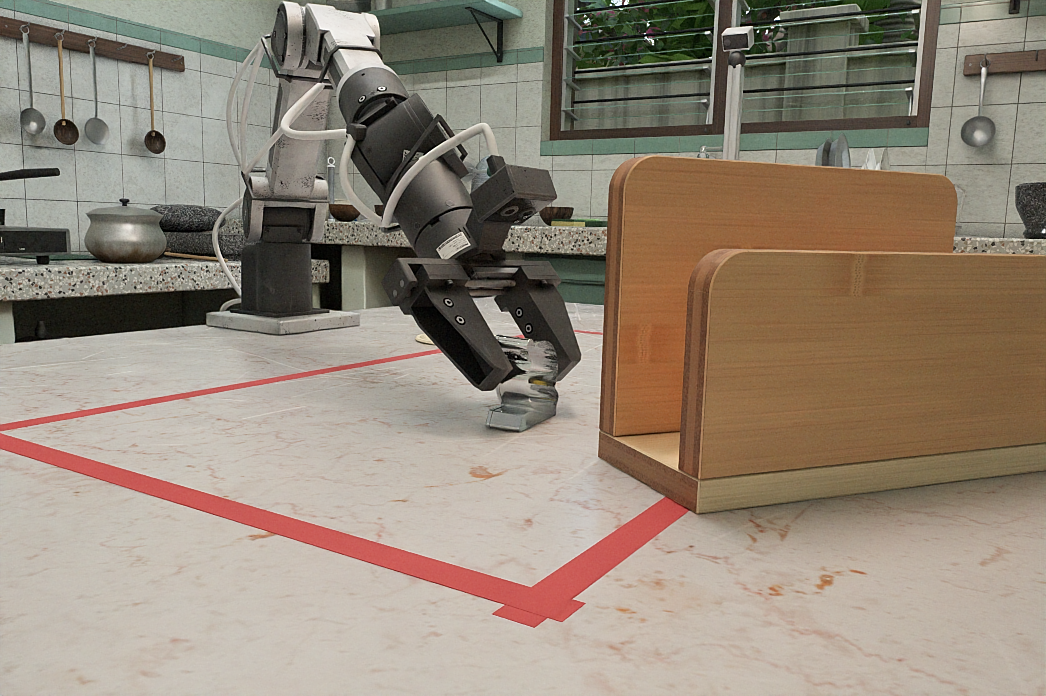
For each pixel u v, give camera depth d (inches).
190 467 17.75
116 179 101.60
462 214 23.49
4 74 89.57
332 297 134.45
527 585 12.33
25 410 22.53
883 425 17.06
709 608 11.73
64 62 94.89
